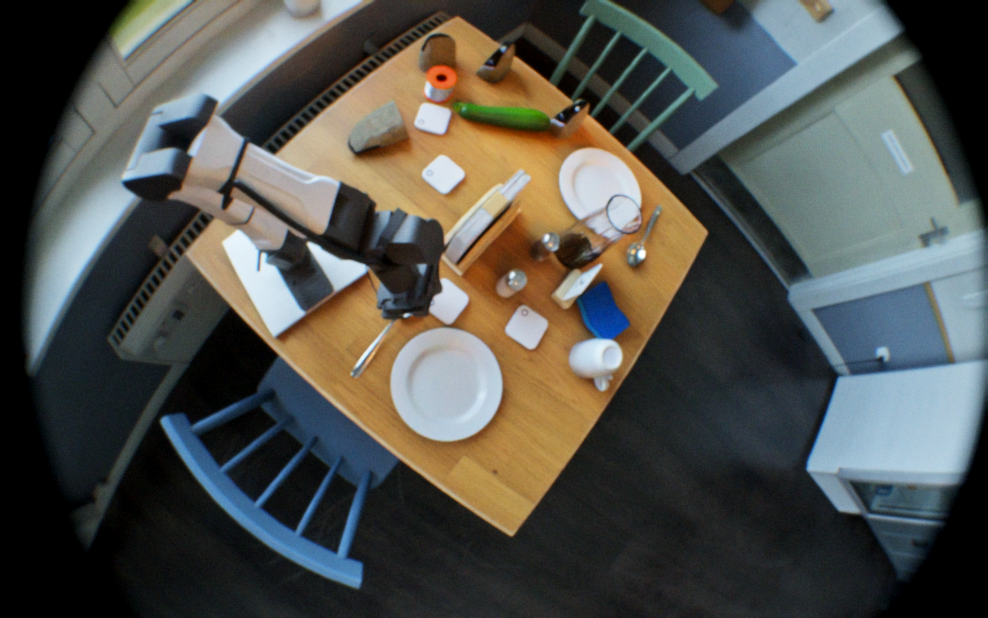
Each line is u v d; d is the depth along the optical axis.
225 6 0.562
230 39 0.615
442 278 0.772
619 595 1.524
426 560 1.354
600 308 0.819
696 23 1.235
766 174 1.665
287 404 0.914
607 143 0.921
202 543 1.120
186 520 1.117
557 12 1.579
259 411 1.280
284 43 0.647
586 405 0.811
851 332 1.818
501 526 0.732
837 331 1.901
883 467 1.392
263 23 0.639
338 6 0.689
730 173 1.804
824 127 1.258
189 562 1.082
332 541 1.275
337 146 0.752
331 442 0.930
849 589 2.013
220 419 0.656
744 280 1.943
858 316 1.707
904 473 1.254
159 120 0.305
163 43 0.491
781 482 1.858
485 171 0.827
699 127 1.641
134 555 0.997
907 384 1.520
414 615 1.300
